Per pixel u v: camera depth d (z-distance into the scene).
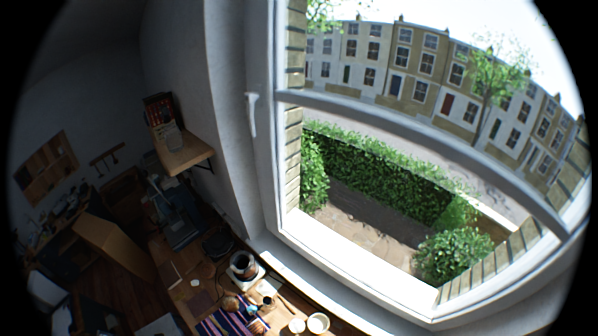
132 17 0.615
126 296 1.075
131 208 1.785
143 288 1.246
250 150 0.654
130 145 1.787
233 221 0.963
